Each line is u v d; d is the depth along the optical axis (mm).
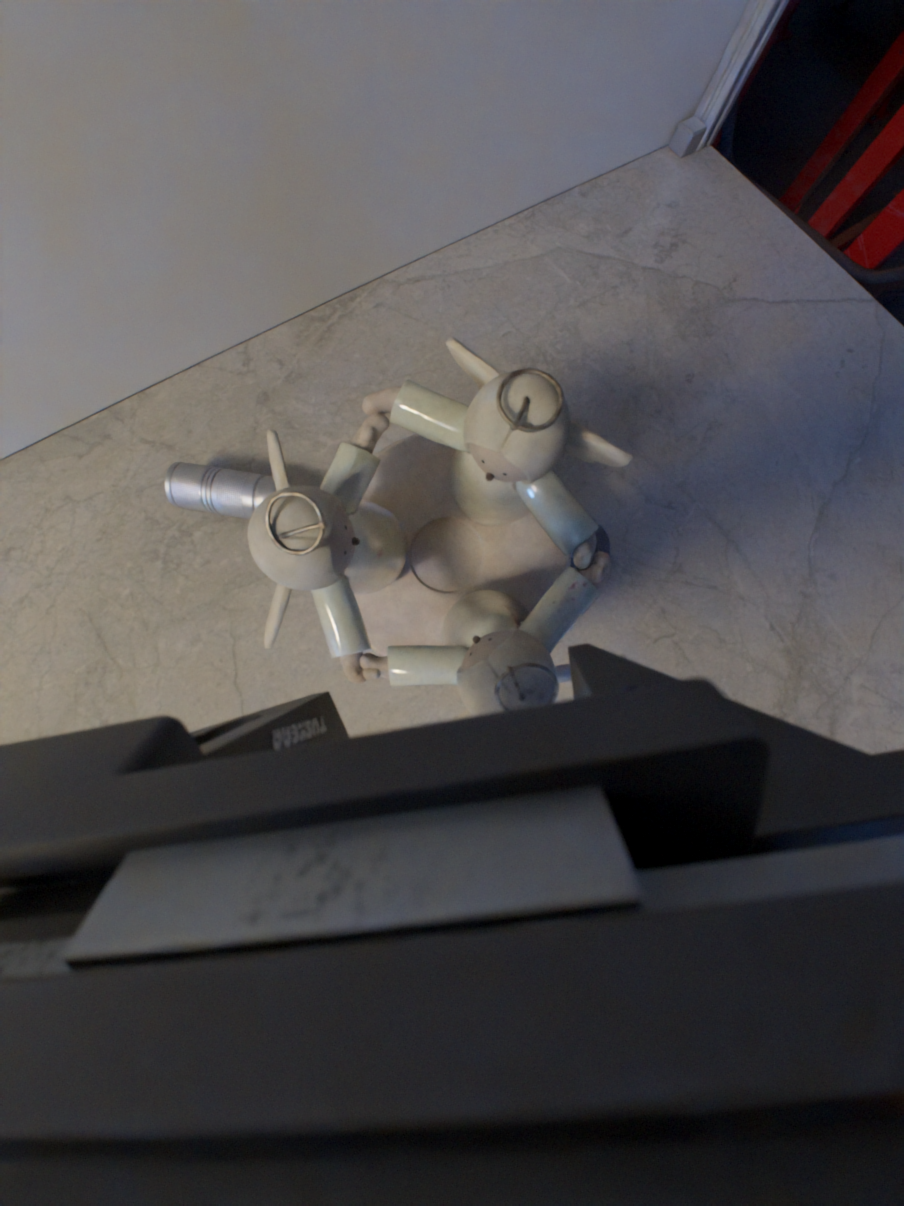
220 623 251
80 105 169
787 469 305
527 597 234
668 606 274
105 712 235
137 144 188
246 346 297
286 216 248
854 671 273
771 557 288
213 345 287
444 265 327
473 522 232
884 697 270
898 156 778
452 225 319
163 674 242
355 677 166
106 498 264
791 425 315
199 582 256
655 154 376
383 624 240
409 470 231
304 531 119
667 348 324
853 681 271
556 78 273
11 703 233
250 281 267
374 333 308
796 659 272
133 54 166
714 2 291
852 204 845
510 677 122
